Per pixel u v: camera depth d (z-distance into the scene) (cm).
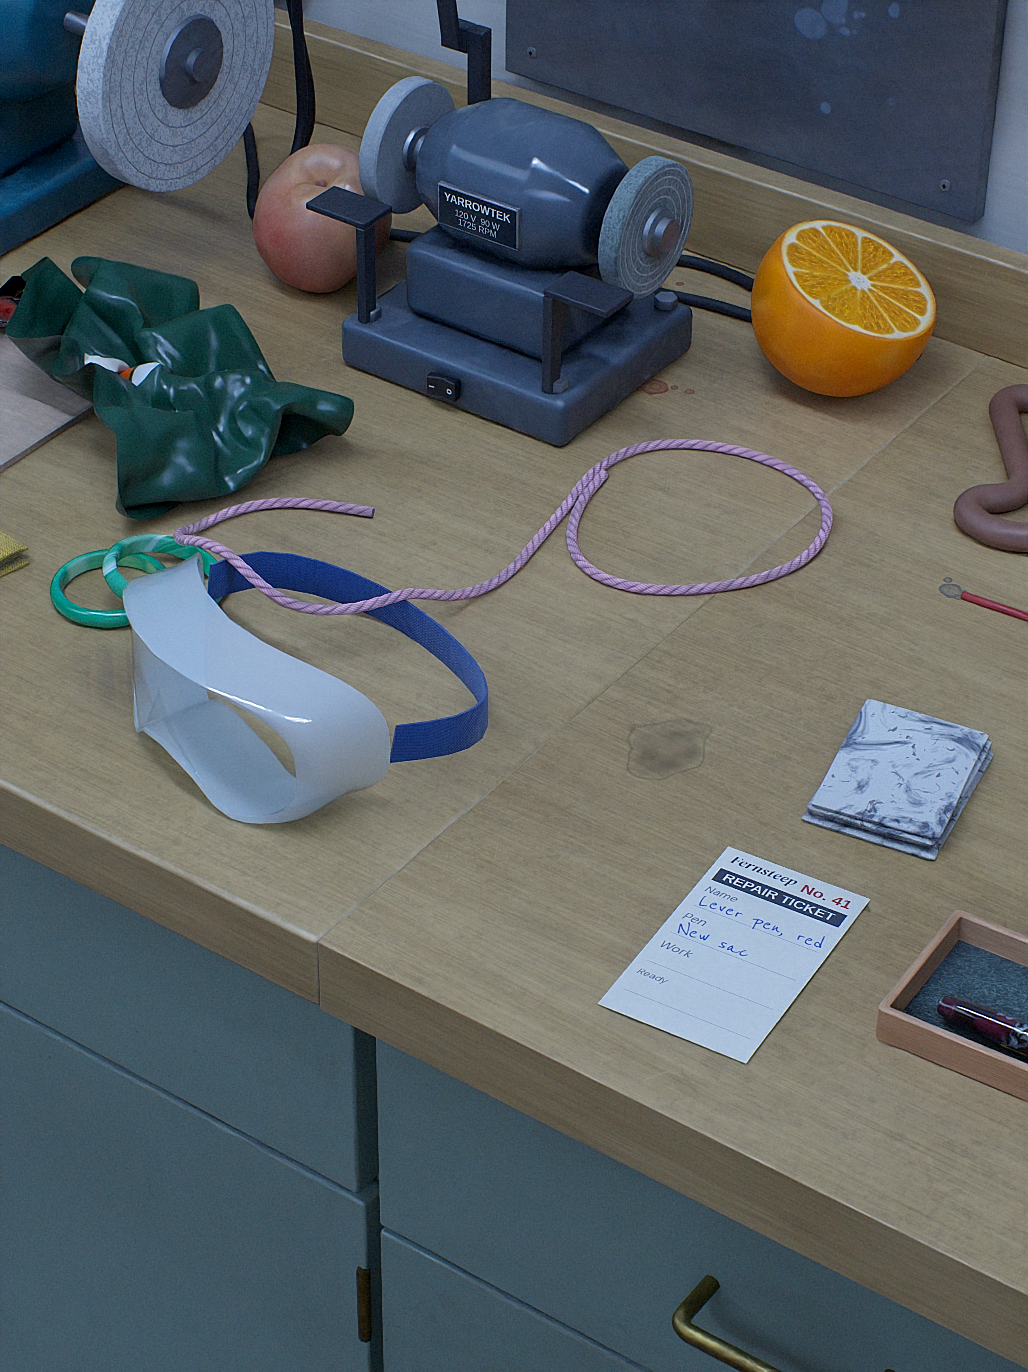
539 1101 131.4
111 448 166.0
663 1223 135.6
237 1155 152.9
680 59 180.1
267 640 152.4
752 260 181.0
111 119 169.8
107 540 159.1
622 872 138.9
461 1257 145.9
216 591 150.5
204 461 159.7
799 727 147.4
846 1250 124.4
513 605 155.0
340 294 179.2
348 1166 147.7
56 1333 172.9
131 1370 170.0
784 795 143.3
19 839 144.8
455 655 149.6
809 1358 134.2
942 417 169.4
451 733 141.6
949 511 162.1
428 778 144.0
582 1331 143.2
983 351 174.5
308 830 141.0
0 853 152.0
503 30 188.4
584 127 165.1
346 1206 149.5
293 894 137.5
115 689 149.2
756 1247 132.6
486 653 151.8
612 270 162.1
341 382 171.5
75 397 169.1
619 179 164.7
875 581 157.0
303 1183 150.7
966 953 134.1
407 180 171.4
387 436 167.2
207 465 159.8
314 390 162.0
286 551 158.5
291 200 174.6
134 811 141.9
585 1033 130.6
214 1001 147.4
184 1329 164.4
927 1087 128.3
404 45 193.7
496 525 160.6
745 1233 132.6
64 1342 172.9
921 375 172.8
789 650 152.3
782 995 132.4
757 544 159.5
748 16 175.8
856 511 162.0
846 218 175.5
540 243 164.3
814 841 140.7
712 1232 133.9
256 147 193.5
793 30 174.5
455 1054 133.2
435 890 137.8
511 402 166.4
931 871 139.2
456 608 154.7
